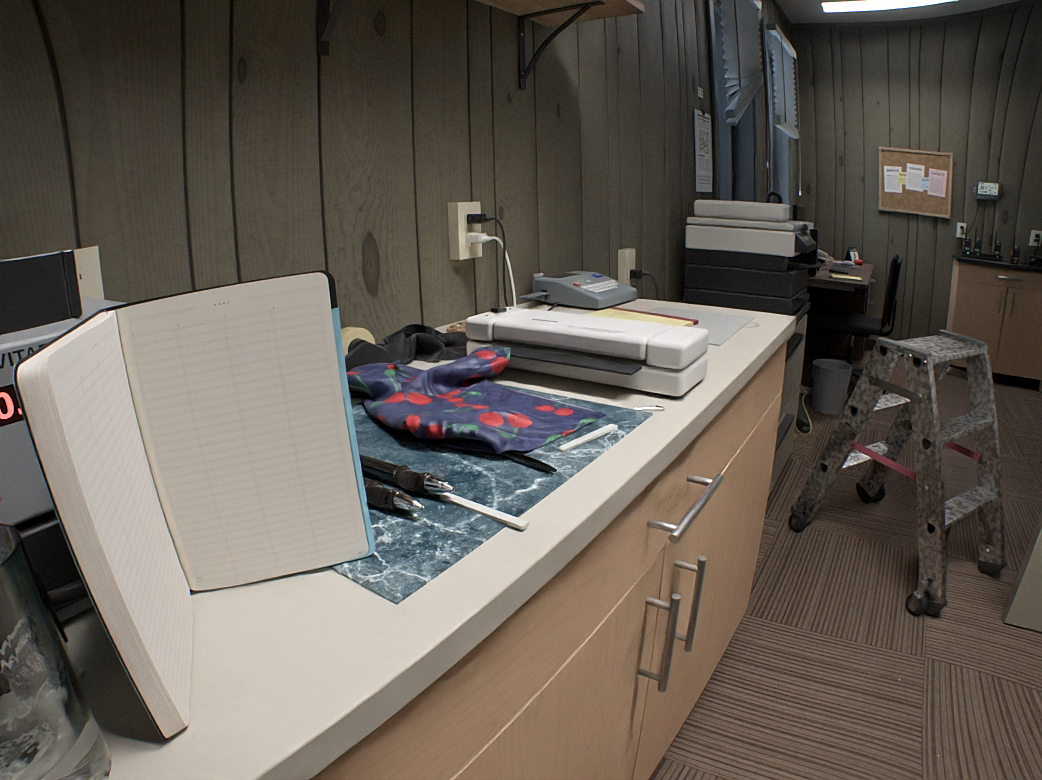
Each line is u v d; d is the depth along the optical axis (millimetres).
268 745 248
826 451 1873
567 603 513
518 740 483
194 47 657
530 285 1454
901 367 3958
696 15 2172
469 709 406
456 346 1025
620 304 1394
